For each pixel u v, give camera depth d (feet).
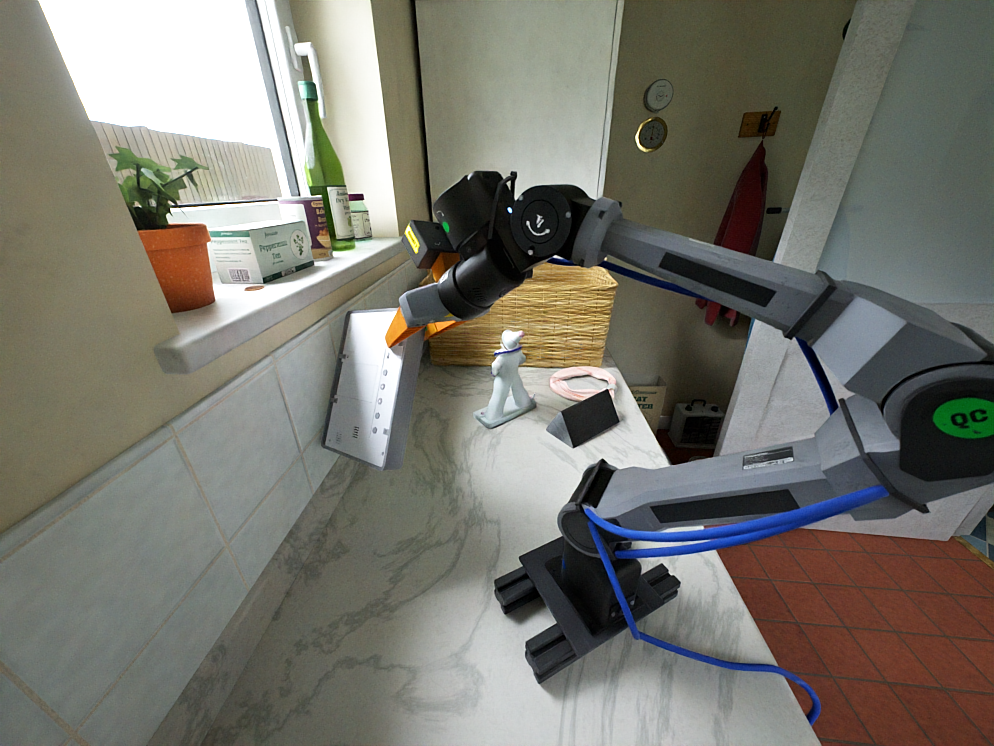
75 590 0.871
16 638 0.773
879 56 3.069
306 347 1.788
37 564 0.802
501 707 1.249
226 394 1.302
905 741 3.305
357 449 1.680
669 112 5.203
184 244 1.279
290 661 1.387
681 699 1.259
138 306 1.025
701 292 0.857
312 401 1.848
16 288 0.780
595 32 3.370
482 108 3.696
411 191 3.570
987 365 0.605
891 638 4.019
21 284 0.788
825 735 3.343
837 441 0.843
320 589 1.629
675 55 4.934
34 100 0.807
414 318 1.277
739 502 0.963
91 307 0.914
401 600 1.576
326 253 2.264
